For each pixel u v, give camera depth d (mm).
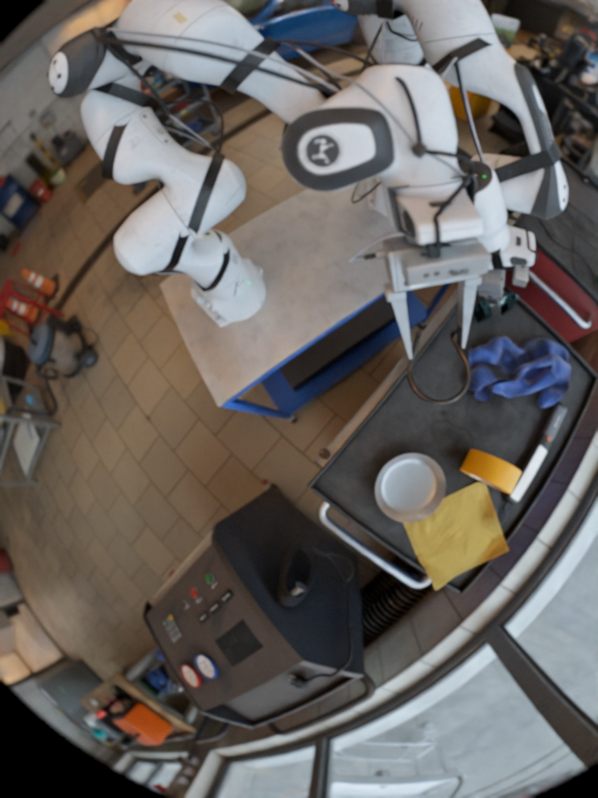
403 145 216
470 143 2128
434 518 573
